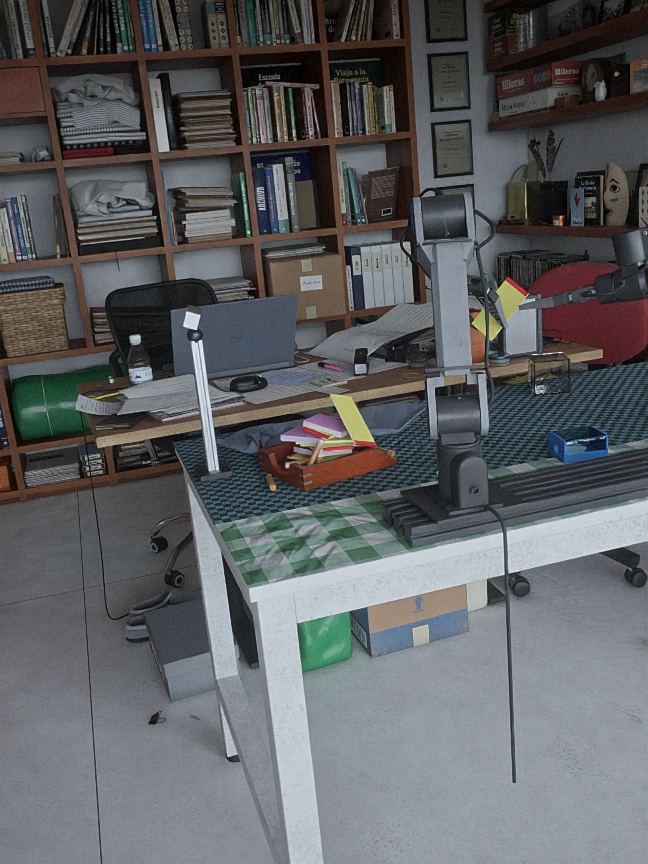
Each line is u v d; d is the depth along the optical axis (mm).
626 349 2687
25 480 3874
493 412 1784
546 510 1223
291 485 1462
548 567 2755
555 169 4310
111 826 1793
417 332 2438
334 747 1975
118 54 3542
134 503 3716
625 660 2206
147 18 3563
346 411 1516
